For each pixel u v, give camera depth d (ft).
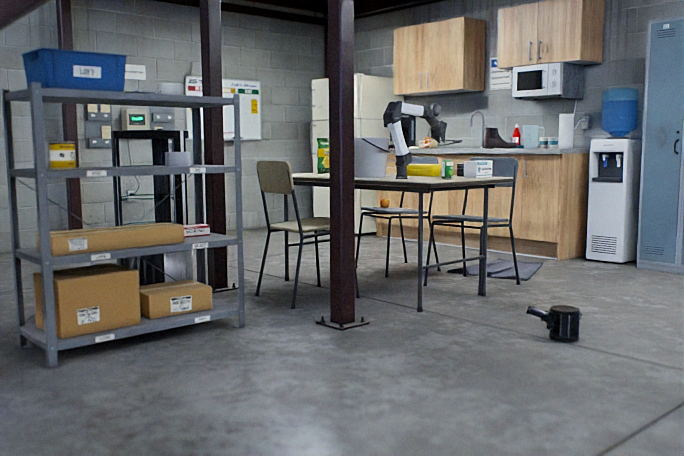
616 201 17.468
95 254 9.862
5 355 10.158
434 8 22.939
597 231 17.926
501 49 19.740
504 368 9.429
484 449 6.913
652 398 8.279
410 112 13.104
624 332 11.210
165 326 10.718
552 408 7.982
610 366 9.488
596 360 9.757
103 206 21.809
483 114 21.841
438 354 10.082
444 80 21.516
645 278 15.749
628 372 9.233
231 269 17.230
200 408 8.046
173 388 8.721
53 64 9.453
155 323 10.678
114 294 10.313
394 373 9.248
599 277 15.901
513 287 14.833
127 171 10.071
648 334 11.083
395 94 23.190
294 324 11.840
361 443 7.070
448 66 21.350
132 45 21.968
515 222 19.058
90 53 9.765
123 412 7.938
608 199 17.623
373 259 18.635
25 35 19.800
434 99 23.303
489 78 21.549
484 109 21.794
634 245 17.894
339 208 11.405
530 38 19.007
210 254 14.667
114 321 10.351
